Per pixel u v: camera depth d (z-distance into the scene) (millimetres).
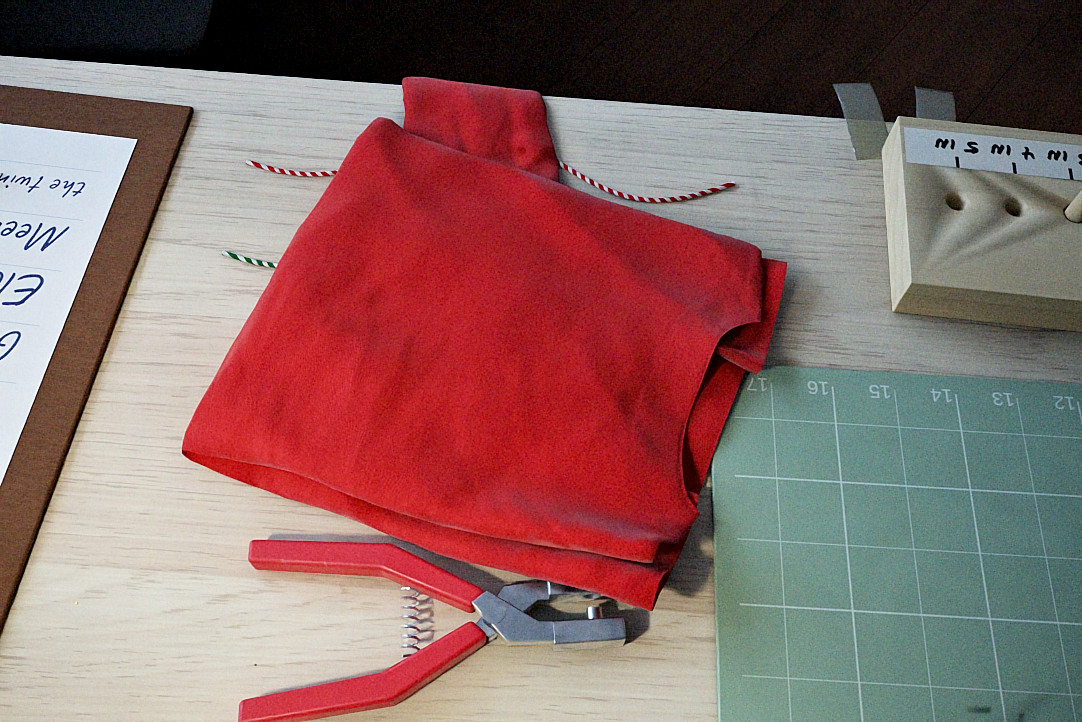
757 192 470
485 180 452
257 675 362
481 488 379
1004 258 428
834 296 445
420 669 353
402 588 370
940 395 420
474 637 358
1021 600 381
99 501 391
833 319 439
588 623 361
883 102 1692
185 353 421
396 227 437
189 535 385
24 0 1123
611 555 359
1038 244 432
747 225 461
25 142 466
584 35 1741
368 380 396
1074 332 440
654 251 440
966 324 440
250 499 393
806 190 472
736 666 366
